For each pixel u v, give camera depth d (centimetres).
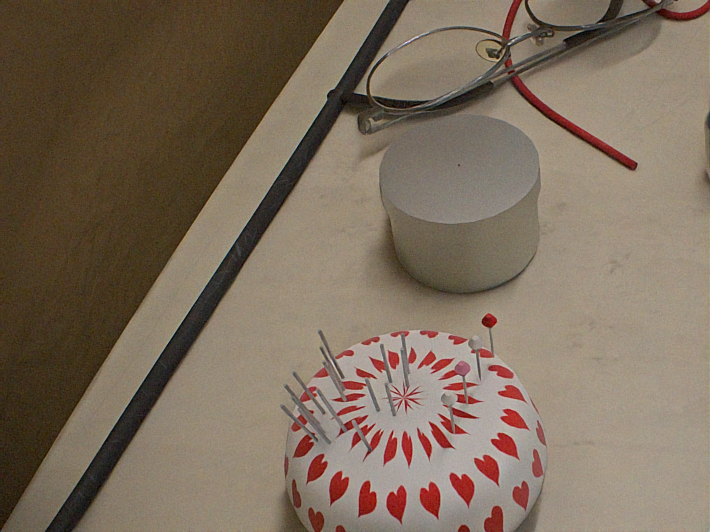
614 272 43.7
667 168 46.5
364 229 45.4
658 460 39.4
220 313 43.6
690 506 38.4
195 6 47.0
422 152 42.9
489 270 42.9
